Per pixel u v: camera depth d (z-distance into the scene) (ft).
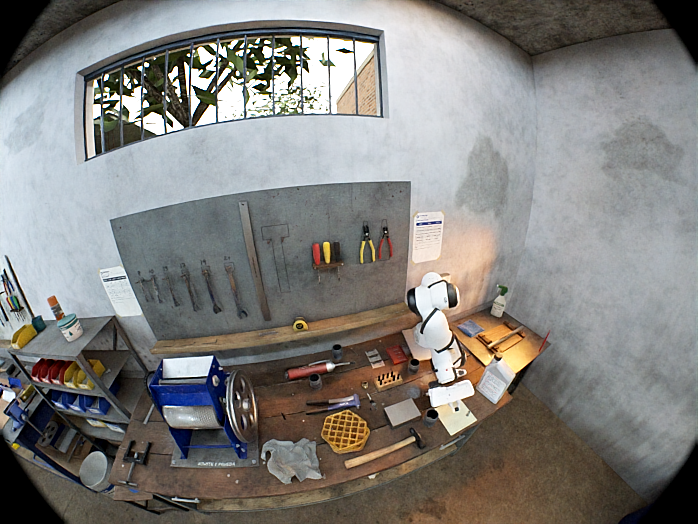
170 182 2.301
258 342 3.075
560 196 3.756
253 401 2.534
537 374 4.547
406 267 3.817
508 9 1.905
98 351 2.421
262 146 2.568
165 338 2.866
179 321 2.869
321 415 2.668
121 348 2.681
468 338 4.318
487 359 3.645
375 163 3.114
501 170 3.911
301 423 2.525
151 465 1.372
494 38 2.762
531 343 3.759
